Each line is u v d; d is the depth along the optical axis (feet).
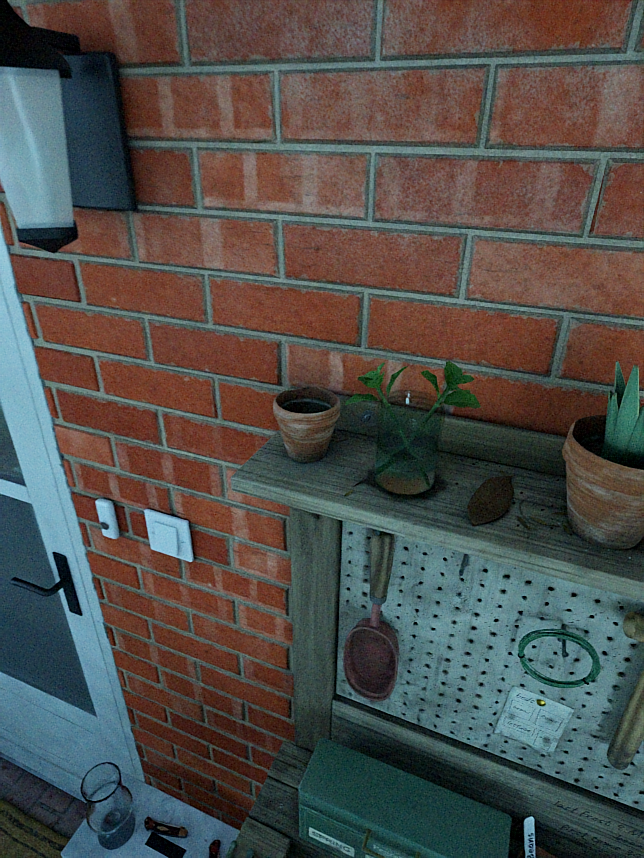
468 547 1.627
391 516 1.700
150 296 2.326
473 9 1.470
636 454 1.458
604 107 1.455
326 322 2.059
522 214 1.644
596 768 2.373
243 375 2.320
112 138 2.000
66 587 3.697
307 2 1.614
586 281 1.658
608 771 2.354
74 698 4.525
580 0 1.379
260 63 1.748
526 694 2.334
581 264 1.643
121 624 3.642
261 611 2.999
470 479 1.893
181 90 1.878
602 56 1.420
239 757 3.854
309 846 2.714
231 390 2.384
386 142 1.703
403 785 2.557
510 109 1.538
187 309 2.281
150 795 4.045
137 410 2.669
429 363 1.979
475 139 1.603
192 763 4.162
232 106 1.835
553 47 1.440
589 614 2.035
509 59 1.497
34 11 1.954
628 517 1.475
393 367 2.035
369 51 1.608
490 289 1.776
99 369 2.658
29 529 3.603
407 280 1.869
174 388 2.508
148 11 1.801
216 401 2.458
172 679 3.708
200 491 2.751
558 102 1.489
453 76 1.555
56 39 1.813
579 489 1.532
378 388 1.708
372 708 2.801
